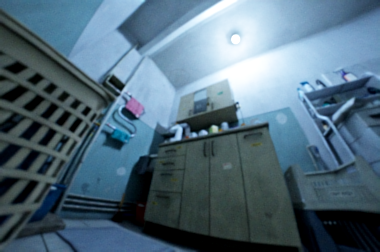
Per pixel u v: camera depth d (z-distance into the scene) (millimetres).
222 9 1671
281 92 1568
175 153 1196
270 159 741
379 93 866
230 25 1856
